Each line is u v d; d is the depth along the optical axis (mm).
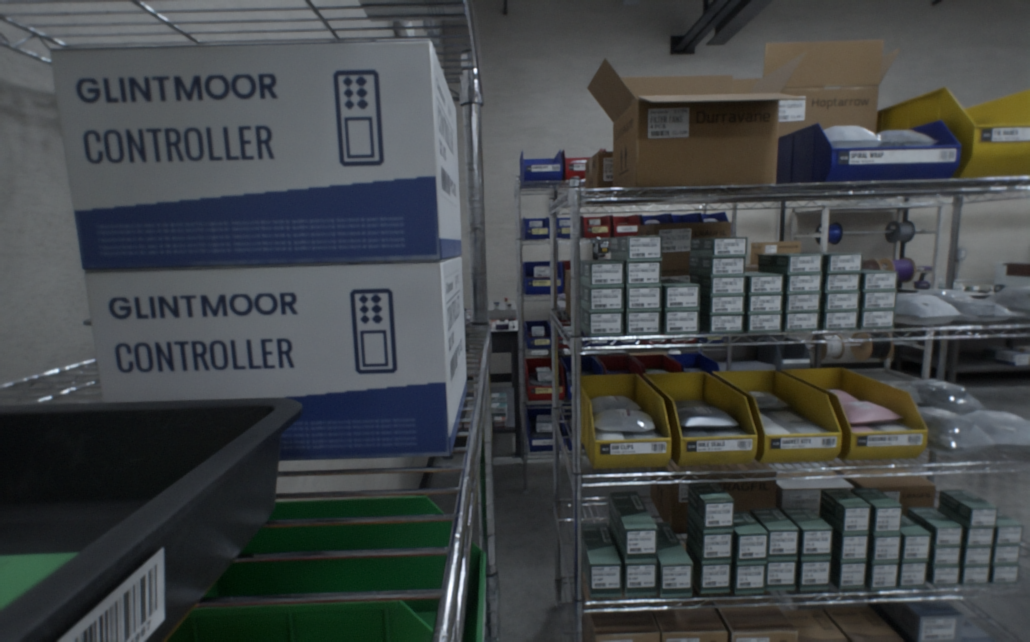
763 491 1767
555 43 5080
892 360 5617
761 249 4996
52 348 595
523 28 5055
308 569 723
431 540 721
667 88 1529
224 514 181
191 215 270
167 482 232
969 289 4900
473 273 747
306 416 288
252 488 201
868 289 1357
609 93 1399
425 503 712
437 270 277
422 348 283
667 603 1471
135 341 280
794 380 1643
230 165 266
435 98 267
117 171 266
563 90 5147
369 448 291
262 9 500
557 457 2011
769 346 5077
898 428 1469
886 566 1473
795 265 1347
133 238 271
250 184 268
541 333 3002
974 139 1309
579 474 1412
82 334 638
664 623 1542
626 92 1303
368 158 266
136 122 262
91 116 262
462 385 379
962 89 5206
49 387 475
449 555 200
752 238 5396
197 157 265
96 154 265
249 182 267
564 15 5044
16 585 180
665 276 1675
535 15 5039
